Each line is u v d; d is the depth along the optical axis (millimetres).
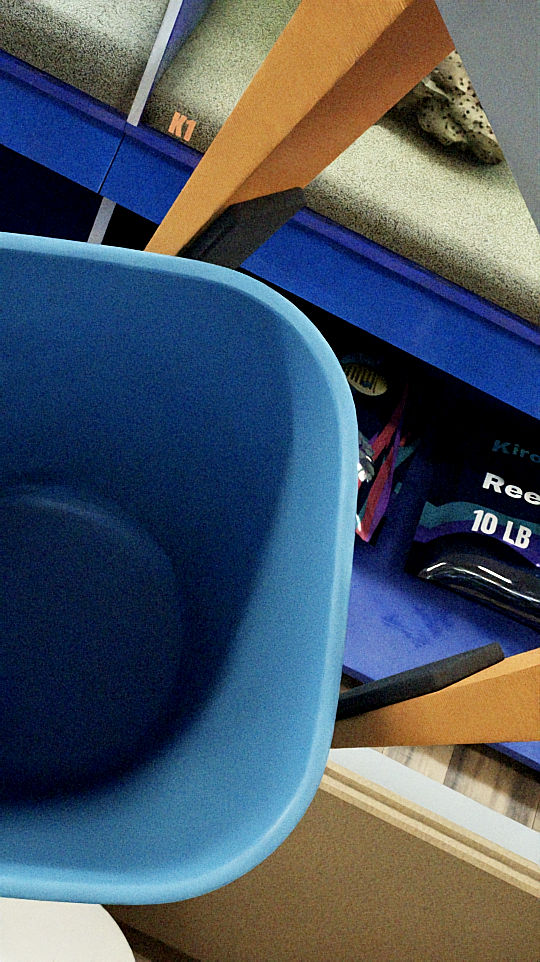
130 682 259
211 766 204
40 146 1421
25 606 259
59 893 158
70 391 213
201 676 241
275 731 181
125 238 1738
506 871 386
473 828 532
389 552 1606
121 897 159
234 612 222
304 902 422
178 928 452
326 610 167
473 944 409
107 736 257
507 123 101
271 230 179
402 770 536
